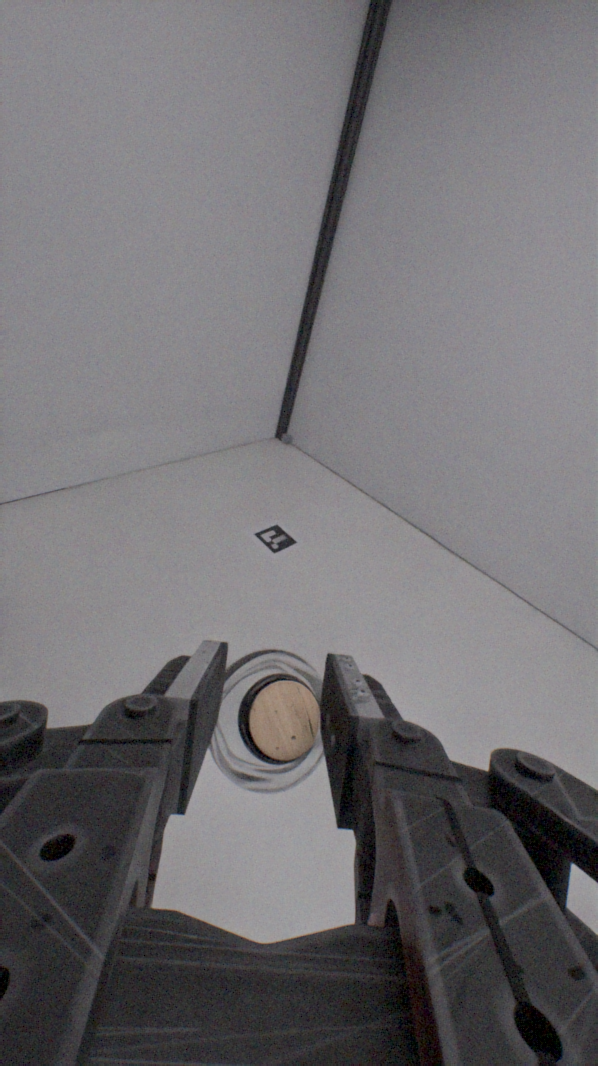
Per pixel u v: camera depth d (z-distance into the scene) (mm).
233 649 401
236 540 535
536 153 409
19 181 325
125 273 426
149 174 389
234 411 687
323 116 485
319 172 528
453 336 530
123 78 334
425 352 563
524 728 416
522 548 571
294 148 482
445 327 533
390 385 620
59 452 493
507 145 423
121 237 403
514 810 51
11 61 286
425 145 473
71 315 412
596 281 414
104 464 554
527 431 510
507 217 445
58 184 344
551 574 556
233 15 363
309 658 416
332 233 587
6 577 399
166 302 479
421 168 485
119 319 450
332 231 585
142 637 385
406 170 496
